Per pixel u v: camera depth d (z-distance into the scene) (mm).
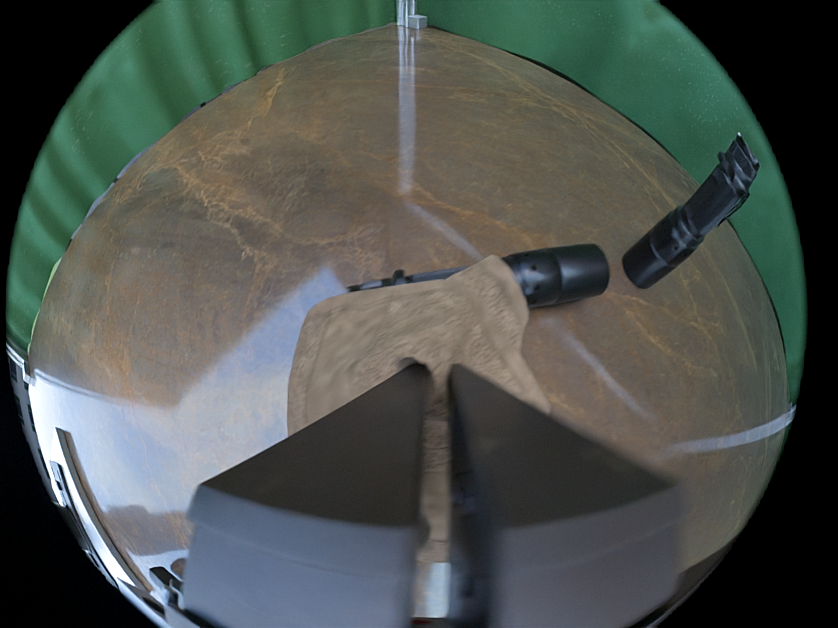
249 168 230
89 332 172
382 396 66
